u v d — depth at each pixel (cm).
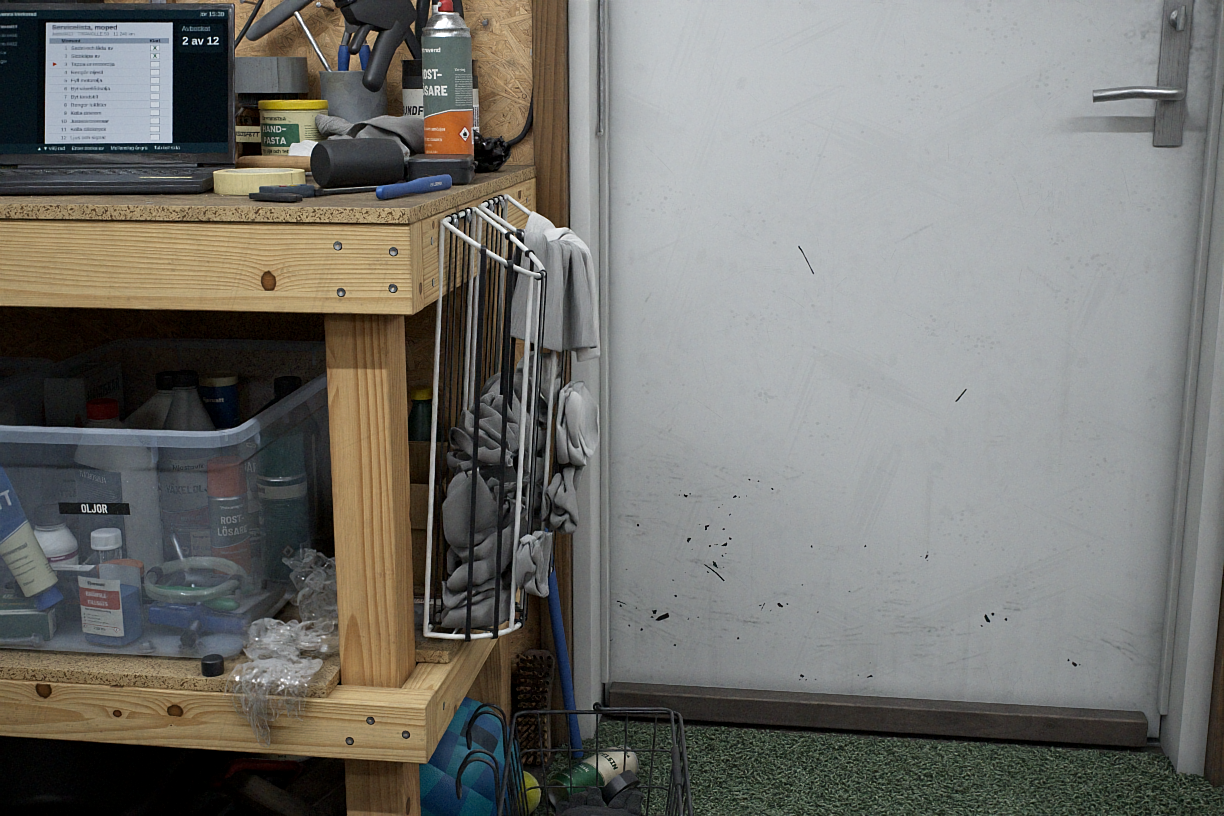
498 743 198.2
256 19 216.5
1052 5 212.4
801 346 228.6
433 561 192.2
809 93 220.0
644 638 243.1
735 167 224.0
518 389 186.4
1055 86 214.8
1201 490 214.2
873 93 218.7
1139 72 212.7
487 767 195.2
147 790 194.5
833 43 218.0
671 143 224.6
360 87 205.8
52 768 214.3
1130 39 211.9
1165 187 215.7
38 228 154.9
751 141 222.8
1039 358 223.7
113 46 185.7
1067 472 226.9
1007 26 213.9
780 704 237.9
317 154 171.6
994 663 235.3
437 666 171.5
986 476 228.9
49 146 184.0
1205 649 218.7
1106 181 216.7
